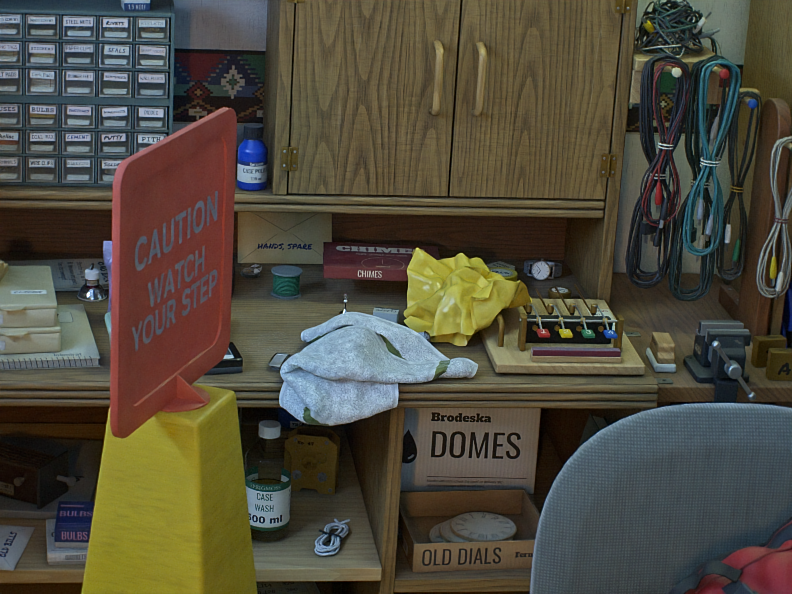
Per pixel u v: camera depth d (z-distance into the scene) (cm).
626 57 318.1
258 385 292.5
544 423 367.1
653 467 213.0
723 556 203.9
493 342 308.5
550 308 313.1
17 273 305.6
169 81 314.5
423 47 313.5
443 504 329.0
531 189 323.4
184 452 185.6
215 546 190.1
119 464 188.0
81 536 301.6
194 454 185.3
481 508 330.5
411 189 320.9
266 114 334.0
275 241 344.6
